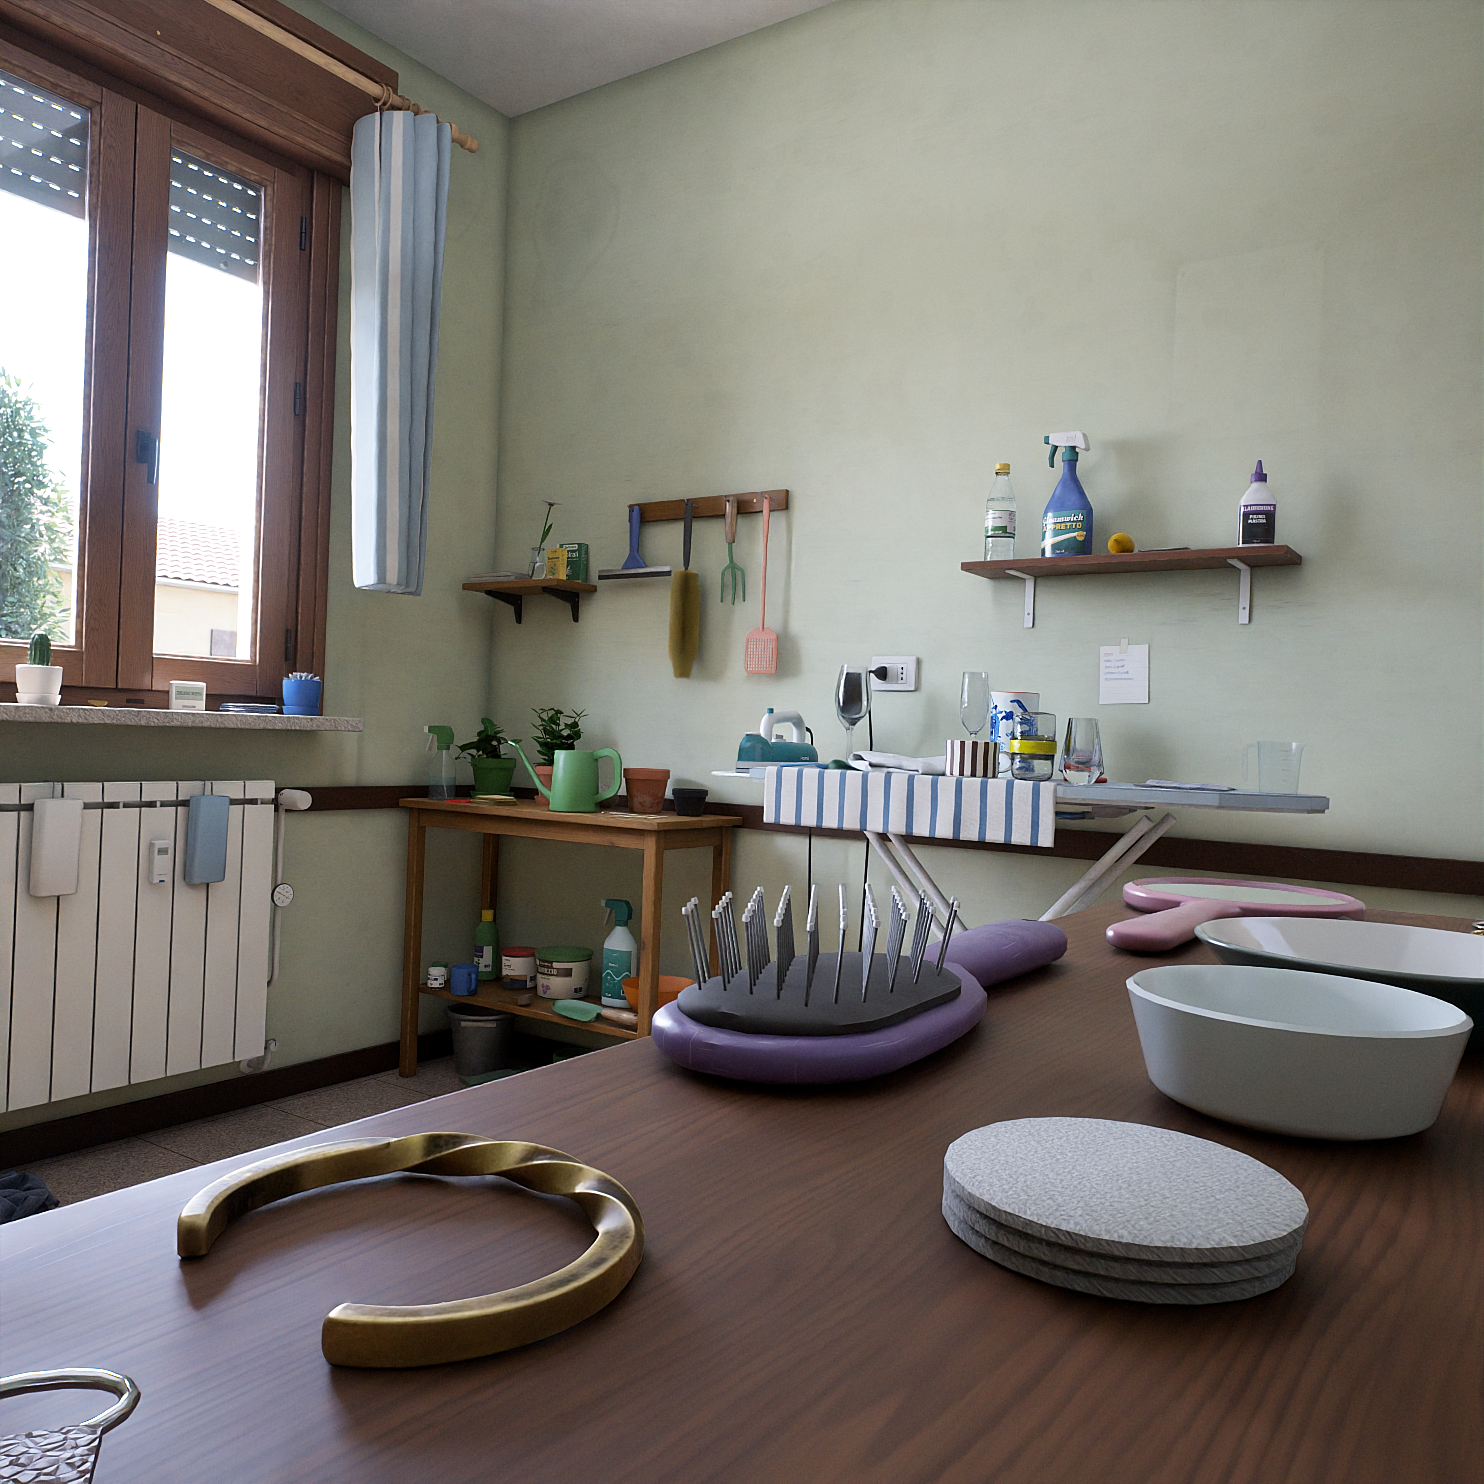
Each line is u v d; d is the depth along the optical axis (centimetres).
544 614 343.0
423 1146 21.6
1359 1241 20.5
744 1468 13.5
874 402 284.5
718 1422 14.4
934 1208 21.2
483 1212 20.3
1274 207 235.8
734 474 306.8
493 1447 13.7
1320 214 231.2
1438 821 218.0
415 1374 15.2
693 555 313.6
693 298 315.3
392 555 286.7
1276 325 235.1
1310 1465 14.0
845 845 286.5
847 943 285.6
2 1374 14.9
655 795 303.5
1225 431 240.0
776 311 300.6
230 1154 261.1
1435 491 219.4
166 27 259.9
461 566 344.6
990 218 269.0
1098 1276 17.9
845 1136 24.8
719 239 311.0
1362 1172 24.0
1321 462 230.1
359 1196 20.7
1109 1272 17.6
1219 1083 25.7
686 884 312.7
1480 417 215.7
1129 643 249.7
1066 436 249.7
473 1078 312.1
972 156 271.8
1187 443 244.0
